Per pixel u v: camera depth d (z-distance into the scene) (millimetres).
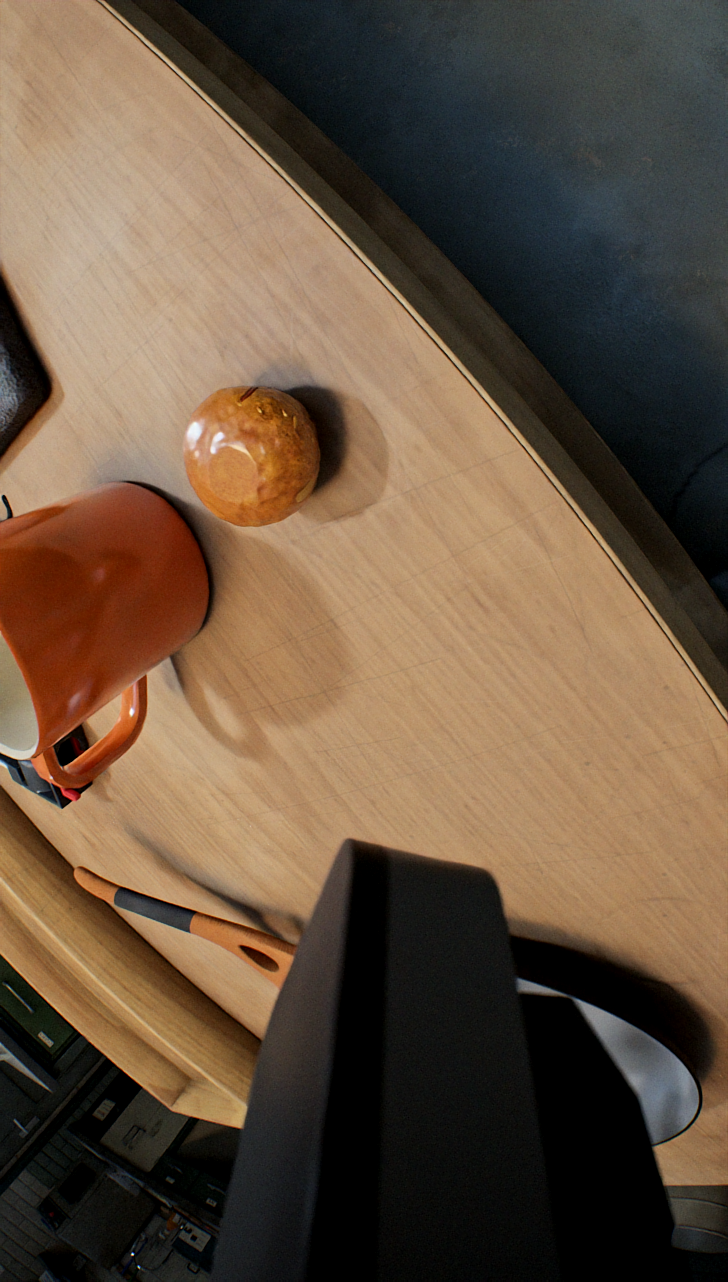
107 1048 524
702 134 694
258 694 253
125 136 195
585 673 183
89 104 197
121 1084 2836
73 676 178
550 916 223
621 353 852
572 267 843
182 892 357
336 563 212
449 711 211
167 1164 1954
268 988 361
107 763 233
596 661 180
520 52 760
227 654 253
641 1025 189
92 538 201
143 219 203
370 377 185
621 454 900
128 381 230
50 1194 2193
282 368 197
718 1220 867
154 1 764
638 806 189
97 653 187
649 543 724
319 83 906
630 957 212
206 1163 2119
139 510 224
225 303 199
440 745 218
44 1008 1479
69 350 240
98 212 211
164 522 227
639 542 729
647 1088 229
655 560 726
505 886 228
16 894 392
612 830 197
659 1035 188
